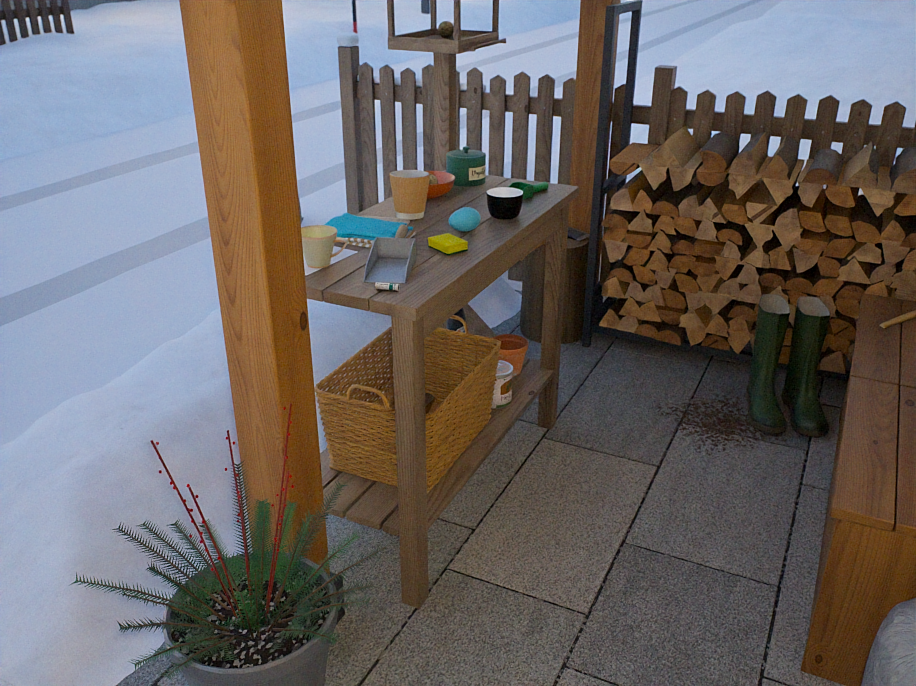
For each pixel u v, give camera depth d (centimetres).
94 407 239.3
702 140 317.7
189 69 140.5
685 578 212.9
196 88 141.4
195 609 161.2
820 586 177.1
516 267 373.9
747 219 286.1
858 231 272.2
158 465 224.1
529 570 215.4
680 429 276.9
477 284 199.2
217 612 162.7
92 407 239.4
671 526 231.6
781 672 185.8
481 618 200.3
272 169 147.2
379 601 205.3
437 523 232.5
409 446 183.5
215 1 133.0
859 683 180.8
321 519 169.3
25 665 177.7
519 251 220.5
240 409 168.2
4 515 207.7
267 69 141.0
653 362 320.4
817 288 284.6
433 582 211.7
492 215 217.1
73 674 180.1
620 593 208.0
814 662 183.7
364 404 200.5
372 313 310.0
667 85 314.4
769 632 197.0
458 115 357.5
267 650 154.1
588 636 195.2
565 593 207.9
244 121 139.7
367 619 199.9
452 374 241.9
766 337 277.3
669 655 190.1
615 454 263.7
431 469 205.6
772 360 279.2
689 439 271.6
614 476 252.9
